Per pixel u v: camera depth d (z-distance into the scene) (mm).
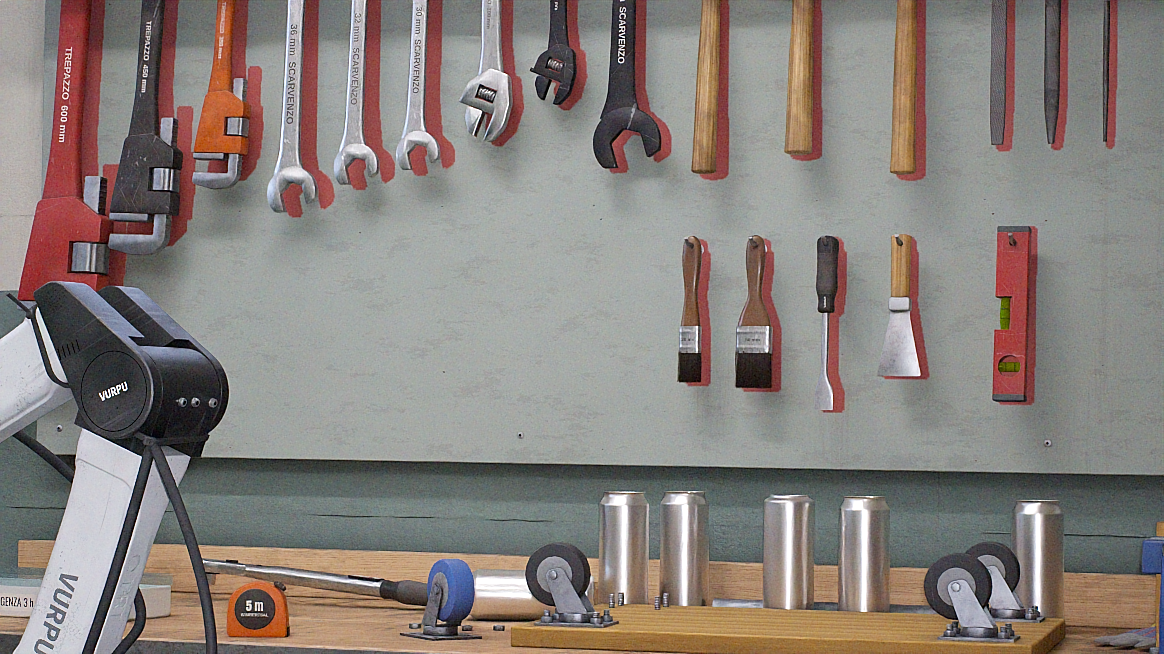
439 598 3049
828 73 3480
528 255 3612
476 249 3638
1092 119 3362
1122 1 3355
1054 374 3366
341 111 3714
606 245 3575
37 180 3914
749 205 3510
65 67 3804
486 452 3622
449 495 3676
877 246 3450
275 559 3726
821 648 2862
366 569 3679
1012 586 3134
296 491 3755
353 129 3648
